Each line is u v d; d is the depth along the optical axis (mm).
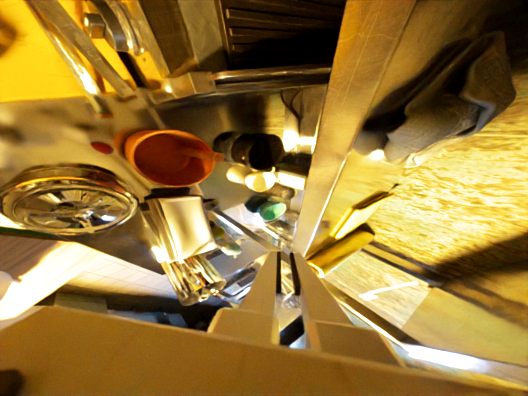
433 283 483
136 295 2044
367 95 119
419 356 345
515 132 249
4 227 349
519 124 243
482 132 271
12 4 154
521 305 247
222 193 504
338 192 219
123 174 321
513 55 213
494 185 302
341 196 238
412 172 377
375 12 92
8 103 199
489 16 126
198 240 425
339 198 240
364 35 101
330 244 522
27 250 373
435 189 368
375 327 402
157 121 292
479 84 132
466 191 334
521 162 264
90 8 153
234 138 397
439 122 138
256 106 371
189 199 392
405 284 646
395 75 114
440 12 96
